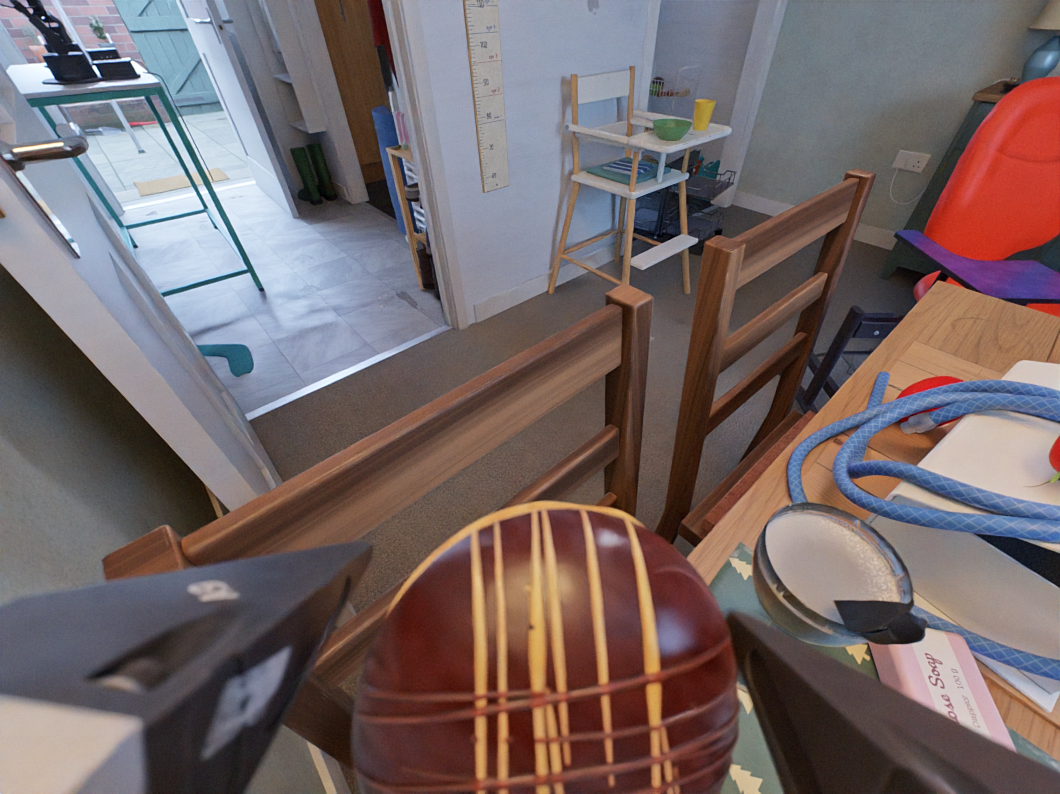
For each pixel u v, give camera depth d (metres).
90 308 0.433
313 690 0.312
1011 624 0.312
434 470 0.318
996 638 0.324
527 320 2.033
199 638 0.060
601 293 2.210
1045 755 0.290
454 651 0.086
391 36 1.298
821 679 0.082
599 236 2.217
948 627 0.327
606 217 2.280
